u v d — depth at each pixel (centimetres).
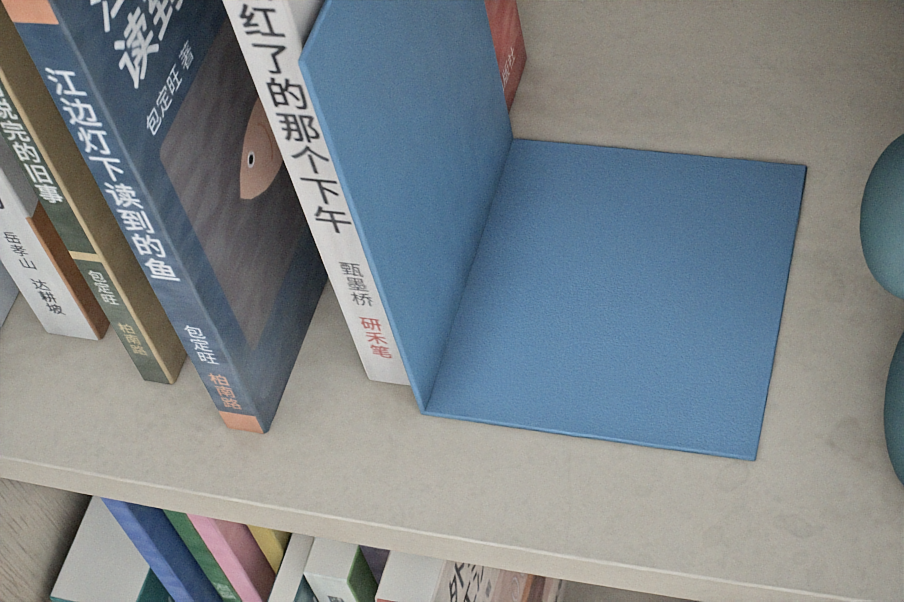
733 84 52.3
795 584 40.8
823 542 41.4
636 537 42.6
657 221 49.0
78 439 48.0
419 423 46.2
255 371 45.4
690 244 48.2
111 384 49.1
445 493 44.5
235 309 43.6
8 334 51.2
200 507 46.8
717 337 45.9
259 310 45.2
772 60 52.7
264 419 46.4
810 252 47.5
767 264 47.2
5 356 50.6
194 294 41.3
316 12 36.3
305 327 48.7
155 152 38.2
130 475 46.8
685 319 46.5
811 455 43.1
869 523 41.5
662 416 44.6
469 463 45.0
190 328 42.8
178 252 40.0
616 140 51.7
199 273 41.2
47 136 40.0
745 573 41.3
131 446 47.5
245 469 46.2
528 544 43.0
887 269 37.0
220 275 42.5
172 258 40.1
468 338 47.5
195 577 64.1
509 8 51.8
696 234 48.4
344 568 58.0
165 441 47.4
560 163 51.2
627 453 44.3
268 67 36.6
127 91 36.5
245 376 44.8
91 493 48.3
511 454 44.9
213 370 44.4
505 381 46.3
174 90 38.7
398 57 40.6
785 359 45.2
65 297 48.4
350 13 37.1
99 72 35.2
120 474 46.9
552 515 43.5
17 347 50.7
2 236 46.5
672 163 50.4
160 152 38.4
